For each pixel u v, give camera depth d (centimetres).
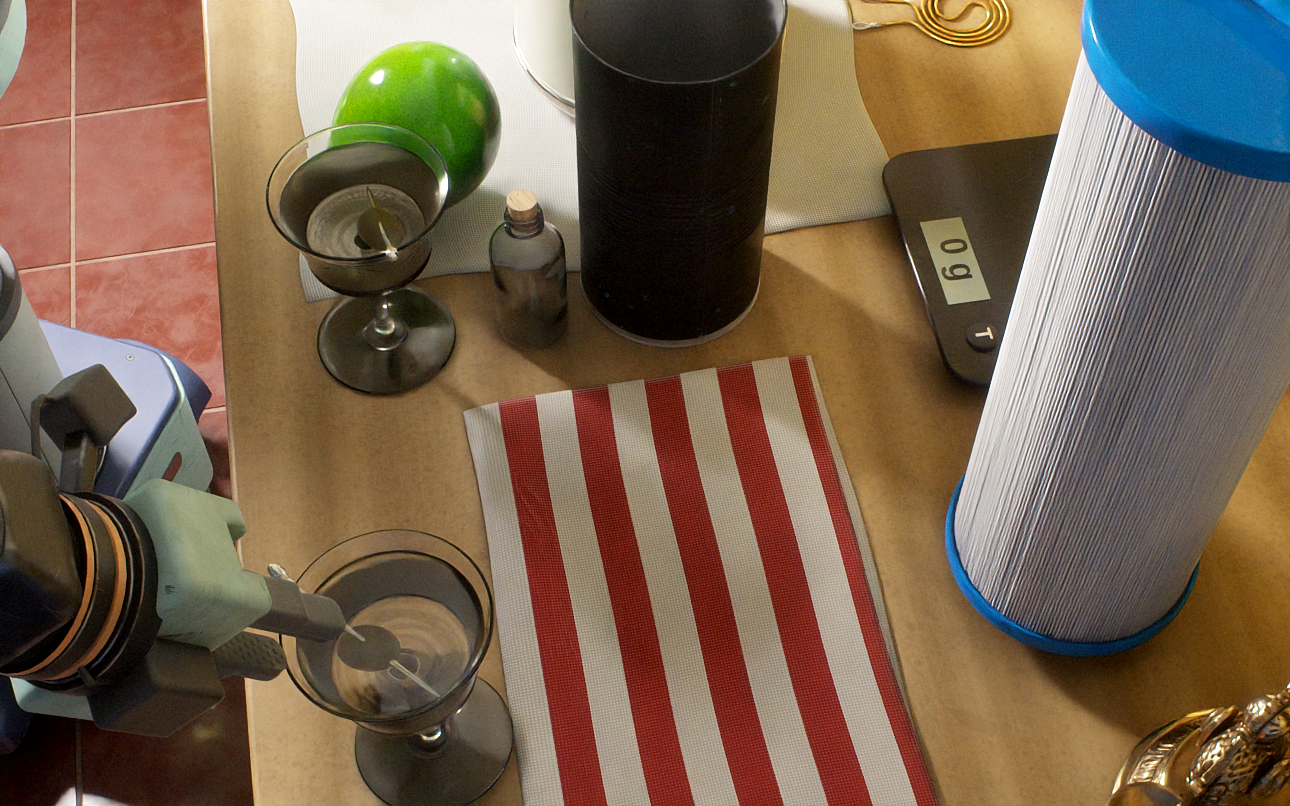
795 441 92.4
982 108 105.9
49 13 238.1
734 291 93.9
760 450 92.2
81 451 62.0
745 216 89.1
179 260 215.1
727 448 92.3
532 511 89.4
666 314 93.5
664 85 78.8
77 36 235.7
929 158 101.2
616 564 88.5
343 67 106.9
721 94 79.9
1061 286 66.4
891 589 88.3
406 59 93.4
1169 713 84.8
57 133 226.2
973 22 109.9
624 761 82.9
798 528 89.7
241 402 93.7
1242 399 67.4
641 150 83.0
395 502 90.6
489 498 90.0
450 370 95.0
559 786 82.2
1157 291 62.4
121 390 63.8
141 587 58.1
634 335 95.7
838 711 84.4
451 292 97.8
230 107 105.2
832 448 92.5
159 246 216.3
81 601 55.2
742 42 88.0
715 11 87.4
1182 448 69.7
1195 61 57.2
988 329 94.3
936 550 89.5
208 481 187.2
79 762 180.1
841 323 97.1
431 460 91.9
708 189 85.4
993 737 84.1
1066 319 67.1
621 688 84.9
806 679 85.3
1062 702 85.1
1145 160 58.6
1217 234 59.1
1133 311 63.9
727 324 96.0
